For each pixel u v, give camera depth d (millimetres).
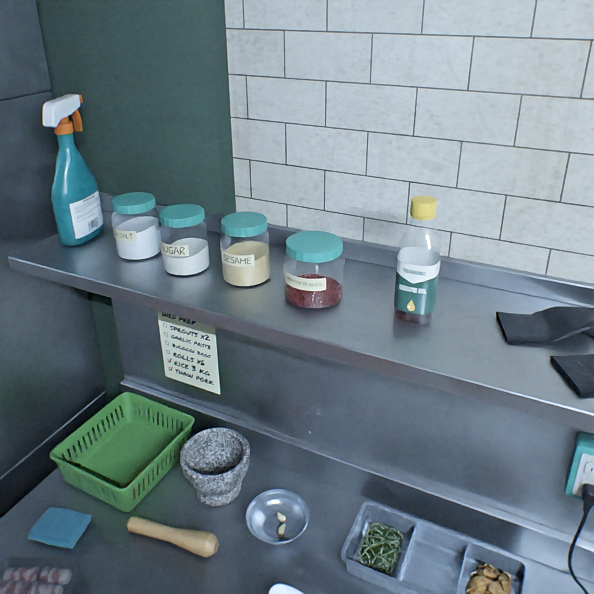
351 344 783
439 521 1159
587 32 746
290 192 1041
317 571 1074
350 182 980
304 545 1124
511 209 877
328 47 907
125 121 1149
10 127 1126
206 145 1084
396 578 1057
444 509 1141
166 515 1189
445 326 822
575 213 838
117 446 1364
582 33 749
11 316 1207
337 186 994
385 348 774
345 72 910
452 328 817
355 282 944
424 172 915
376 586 1047
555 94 790
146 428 1417
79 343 1404
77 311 1379
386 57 873
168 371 1385
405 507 1186
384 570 1059
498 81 816
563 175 825
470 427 1061
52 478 1279
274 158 1028
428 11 822
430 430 1104
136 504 1205
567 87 780
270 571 1074
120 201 1001
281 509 1194
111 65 1111
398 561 1088
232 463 1261
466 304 878
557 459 1005
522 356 755
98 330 1450
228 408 1341
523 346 776
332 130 958
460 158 881
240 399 1311
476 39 808
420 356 757
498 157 856
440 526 1161
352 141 950
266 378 1248
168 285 938
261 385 1263
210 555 1091
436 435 1103
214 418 1349
